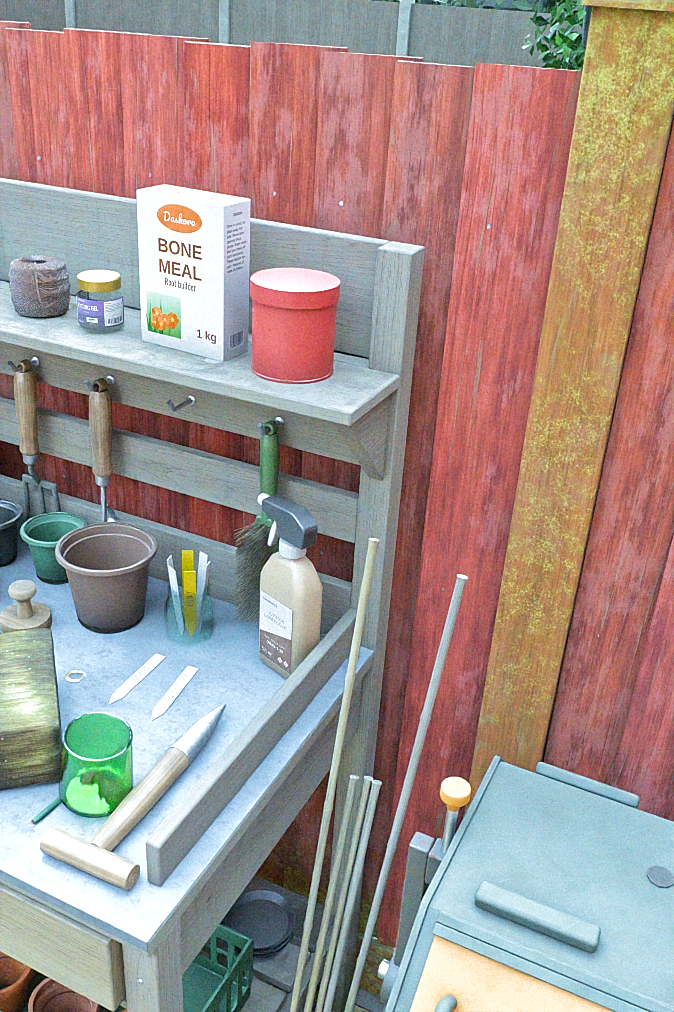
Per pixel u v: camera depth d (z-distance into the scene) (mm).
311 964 1619
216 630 1423
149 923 975
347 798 1182
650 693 1333
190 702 1278
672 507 1225
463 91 1128
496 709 1433
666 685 1321
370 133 1195
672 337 1133
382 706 1566
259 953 1579
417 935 931
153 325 1240
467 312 1227
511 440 1286
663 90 1009
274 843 1264
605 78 1028
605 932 925
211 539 1476
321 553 1488
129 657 1355
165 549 1504
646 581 1280
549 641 1345
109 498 1637
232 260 1163
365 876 1750
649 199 1058
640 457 1209
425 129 1159
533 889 966
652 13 984
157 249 1190
